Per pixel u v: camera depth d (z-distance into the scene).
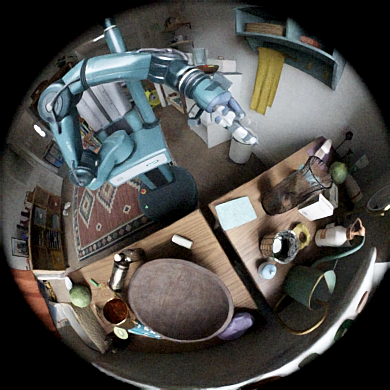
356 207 0.234
